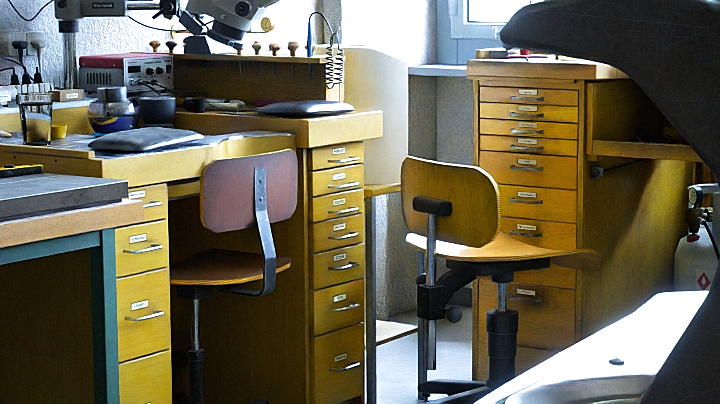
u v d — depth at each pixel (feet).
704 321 2.792
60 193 10.177
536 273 14.913
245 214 12.161
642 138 15.096
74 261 11.286
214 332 13.819
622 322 4.747
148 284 11.546
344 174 13.418
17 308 11.699
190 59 14.671
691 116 2.761
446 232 12.949
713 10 2.717
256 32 14.779
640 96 15.166
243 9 13.398
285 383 13.412
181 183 11.930
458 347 17.206
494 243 13.733
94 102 12.981
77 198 10.304
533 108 14.721
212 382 13.902
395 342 17.459
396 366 16.377
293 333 13.296
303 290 13.178
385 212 18.109
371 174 14.302
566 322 14.785
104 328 10.797
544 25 2.909
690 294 5.161
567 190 14.616
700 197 15.639
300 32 16.993
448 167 12.809
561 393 3.567
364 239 14.600
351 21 17.288
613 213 15.065
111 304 10.823
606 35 2.838
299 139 12.785
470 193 12.655
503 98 14.899
